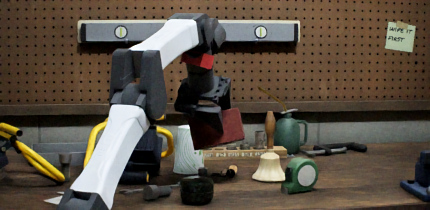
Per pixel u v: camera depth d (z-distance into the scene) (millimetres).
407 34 2301
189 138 1902
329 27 2264
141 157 1851
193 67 1675
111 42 2179
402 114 2348
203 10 2205
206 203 1629
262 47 2243
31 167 1960
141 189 1731
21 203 1605
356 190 1747
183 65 2217
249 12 2224
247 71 2245
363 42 2284
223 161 2068
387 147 2271
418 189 1681
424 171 1705
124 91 1451
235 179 1862
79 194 1331
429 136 2371
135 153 1847
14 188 1736
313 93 2282
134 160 1855
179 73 2218
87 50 2172
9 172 1896
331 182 1830
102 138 1392
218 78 1753
